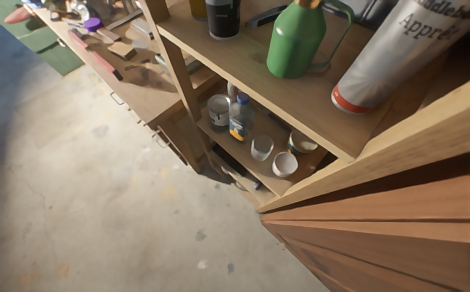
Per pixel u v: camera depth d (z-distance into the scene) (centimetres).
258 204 122.4
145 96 65.8
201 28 35.2
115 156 151.1
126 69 72.3
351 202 29.1
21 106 176.3
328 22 36.1
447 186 16.1
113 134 161.2
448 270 15.5
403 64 17.2
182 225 126.2
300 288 109.7
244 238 122.4
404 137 15.7
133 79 69.9
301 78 28.7
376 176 21.3
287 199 54.0
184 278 112.1
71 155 151.6
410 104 26.2
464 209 13.4
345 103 24.4
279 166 56.8
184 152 100.9
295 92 27.3
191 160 115.6
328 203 37.3
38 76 195.9
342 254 36.7
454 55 37.3
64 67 191.1
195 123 72.7
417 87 27.8
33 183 140.4
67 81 192.3
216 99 64.8
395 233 17.6
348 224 25.8
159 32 37.2
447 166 17.7
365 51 19.8
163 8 35.2
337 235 29.2
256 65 30.2
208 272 113.5
